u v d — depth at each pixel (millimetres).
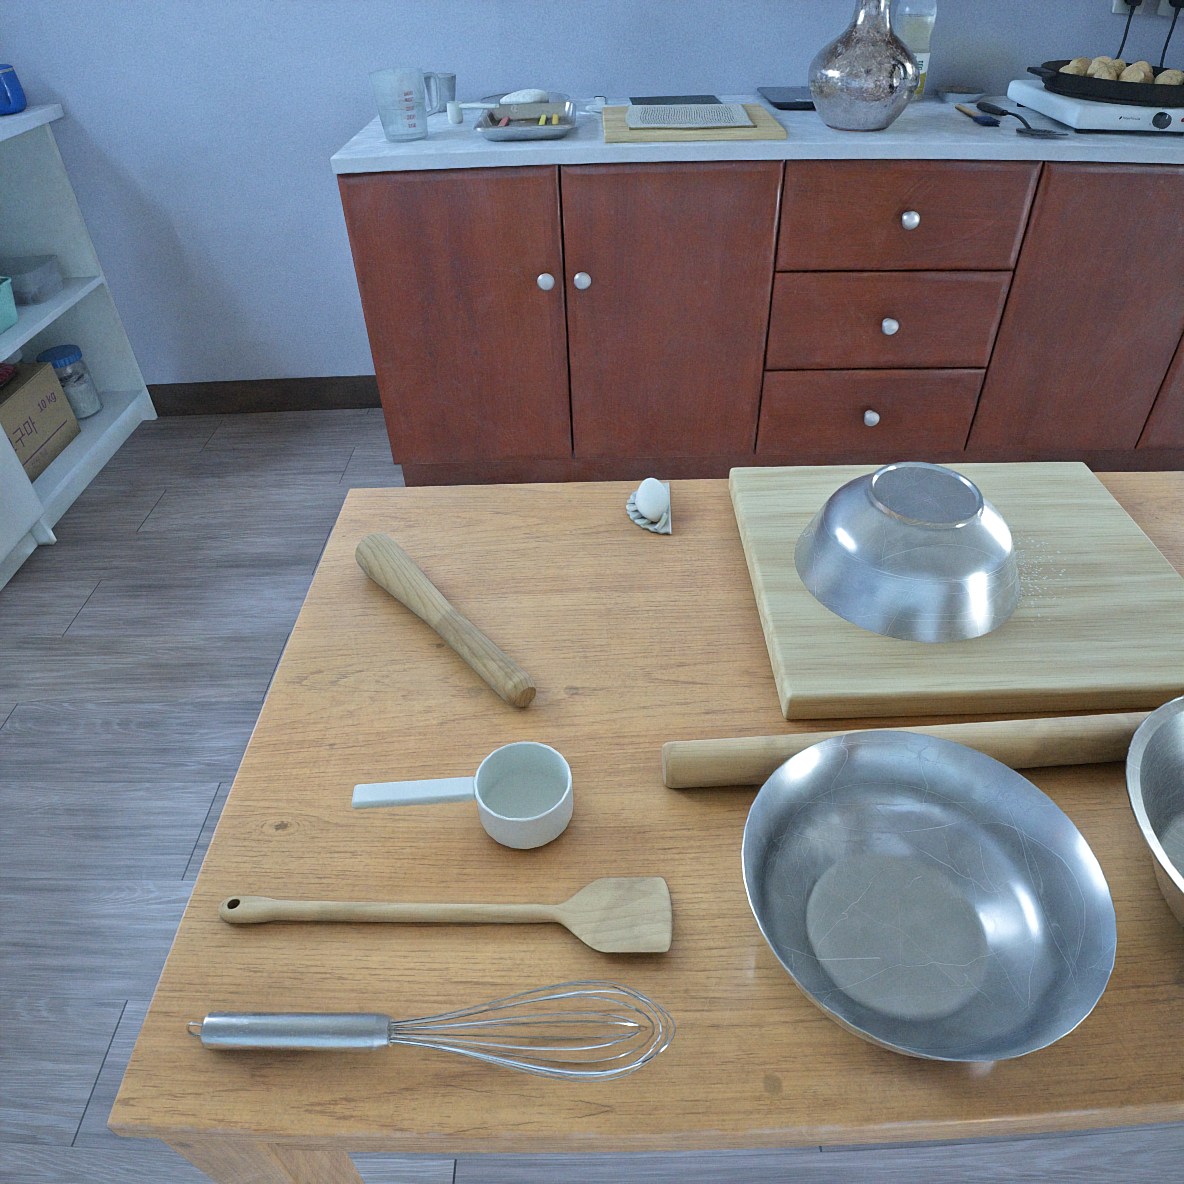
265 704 678
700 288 1651
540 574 802
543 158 1481
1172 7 1737
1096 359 1746
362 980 498
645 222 1567
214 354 2295
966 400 1812
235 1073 456
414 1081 452
